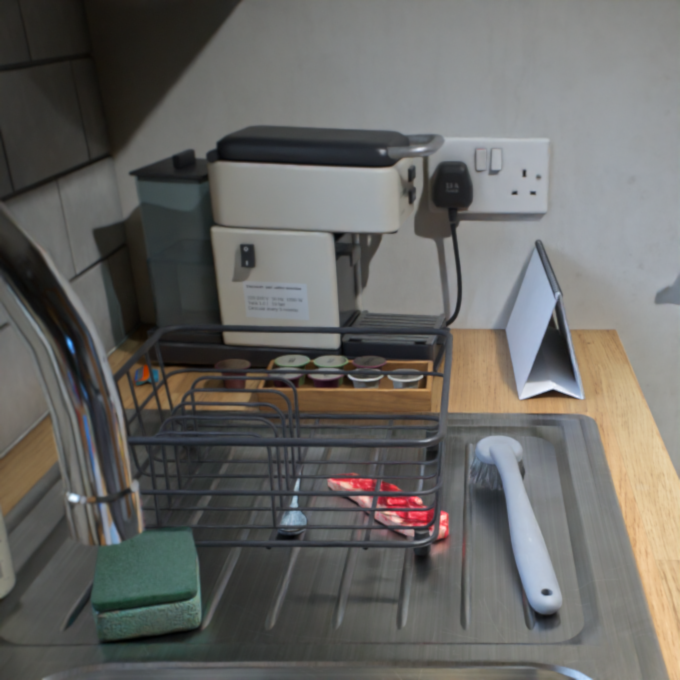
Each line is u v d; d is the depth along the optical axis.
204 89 1.179
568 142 1.204
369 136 1.074
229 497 0.866
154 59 1.166
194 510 0.840
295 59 1.165
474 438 0.988
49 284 0.329
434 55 1.163
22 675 0.632
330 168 1.035
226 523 0.824
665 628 0.685
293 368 1.060
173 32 1.154
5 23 0.956
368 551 0.784
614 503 0.846
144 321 1.299
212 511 0.842
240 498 0.865
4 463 0.913
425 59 1.165
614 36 1.156
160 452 0.949
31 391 0.986
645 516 0.833
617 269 1.271
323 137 1.058
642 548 0.785
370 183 1.034
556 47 1.160
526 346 1.118
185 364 1.161
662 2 1.142
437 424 0.948
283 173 1.039
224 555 0.777
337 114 1.190
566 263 1.267
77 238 1.100
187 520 0.828
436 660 0.645
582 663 0.644
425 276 1.273
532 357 1.065
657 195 1.232
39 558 0.764
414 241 1.254
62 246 1.062
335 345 1.116
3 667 0.639
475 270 1.270
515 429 0.999
